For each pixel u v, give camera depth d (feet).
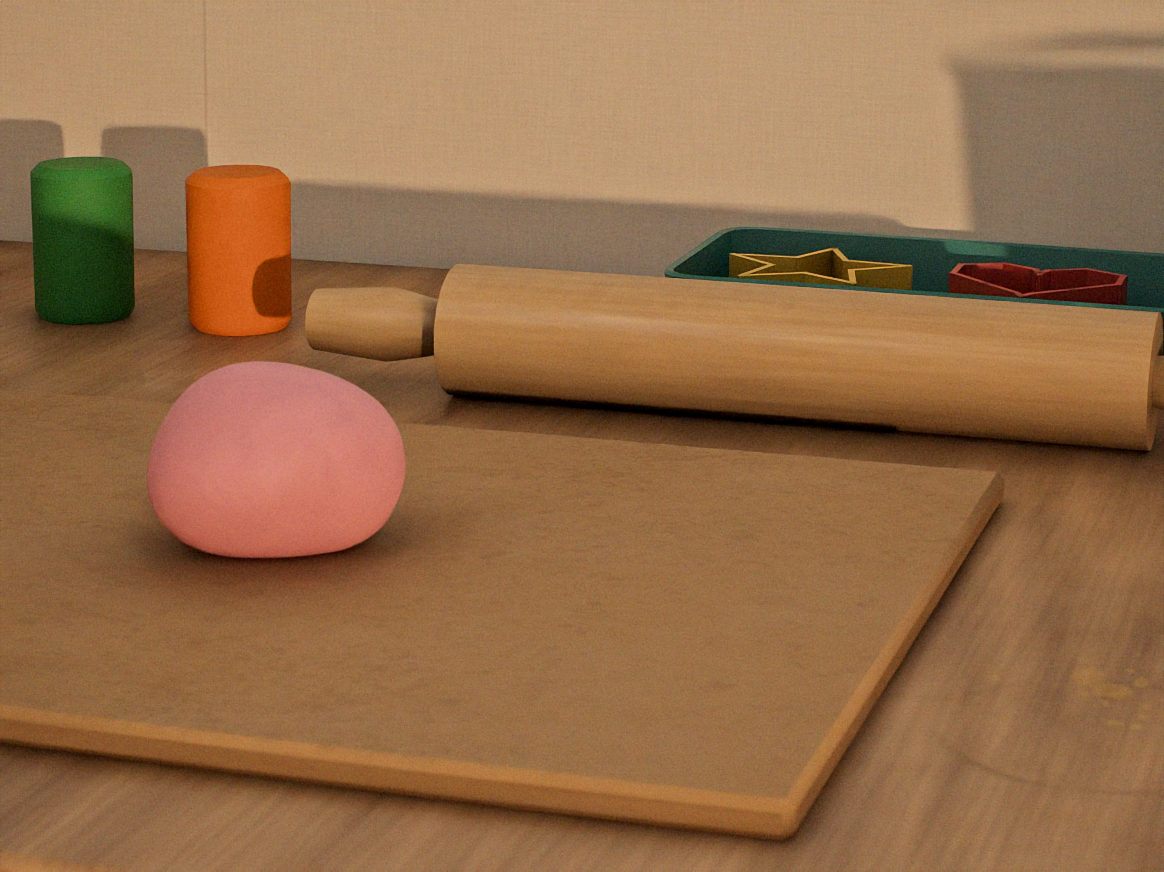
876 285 3.036
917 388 2.598
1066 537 2.333
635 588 2.104
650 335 2.662
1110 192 3.170
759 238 3.199
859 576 2.137
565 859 1.683
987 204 3.212
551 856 1.687
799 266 3.087
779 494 2.352
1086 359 2.554
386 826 1.728
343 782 1.781
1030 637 2.085
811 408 2.644
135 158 3.496
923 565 2.165
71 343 2.986
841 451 2.591
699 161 3.296
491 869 1.667
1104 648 2.062
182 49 3.445
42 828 1.716
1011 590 2.194
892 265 3.053
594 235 3.352
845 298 2.641
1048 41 3.150
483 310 2.708
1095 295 2.954
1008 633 2.094
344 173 3.423
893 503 2.329
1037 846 1.705
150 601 2.061
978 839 1.715
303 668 1.925
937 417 2.611
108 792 1.774
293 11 3.393
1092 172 3.170
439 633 2.000
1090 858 1.687
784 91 3.248
